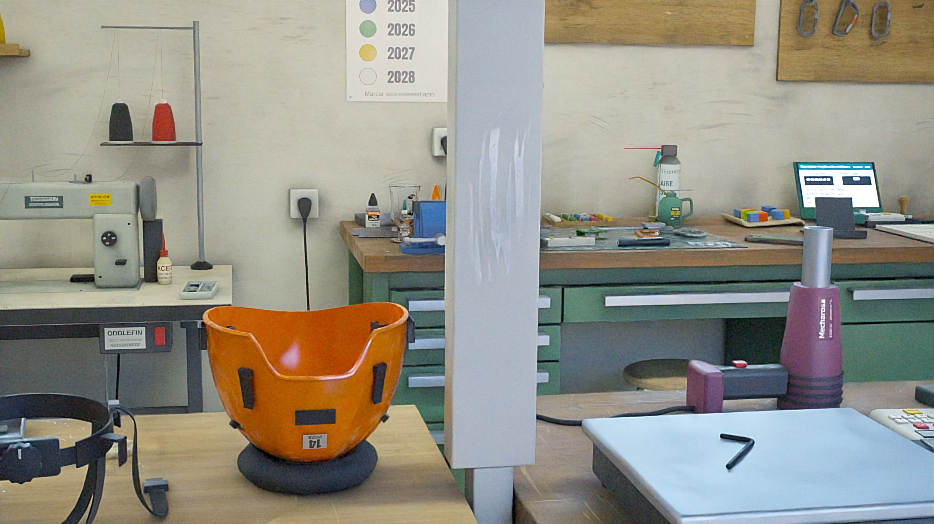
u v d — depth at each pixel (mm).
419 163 3428
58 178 3253
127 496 1260
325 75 3340
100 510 1220
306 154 3365
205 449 1418
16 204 2913
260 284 3399
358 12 3327
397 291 2807
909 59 3637
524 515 1247
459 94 1202
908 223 3467
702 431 1280
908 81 3648
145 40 3238
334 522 1195
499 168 1222
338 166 3387
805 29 3561
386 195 3425
